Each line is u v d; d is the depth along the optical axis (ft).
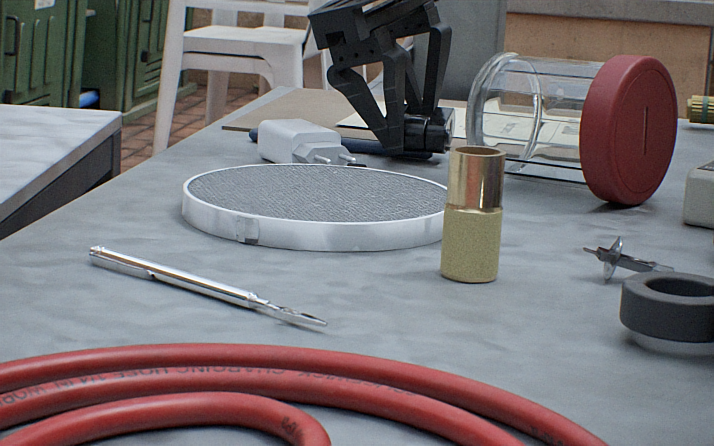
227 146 3.597
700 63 11.752
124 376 1.873
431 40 3.592
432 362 2.107
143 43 20.462
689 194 3.021
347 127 3.892
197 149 3.539
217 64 16.519
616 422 1.915
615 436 1.866
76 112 4.709
